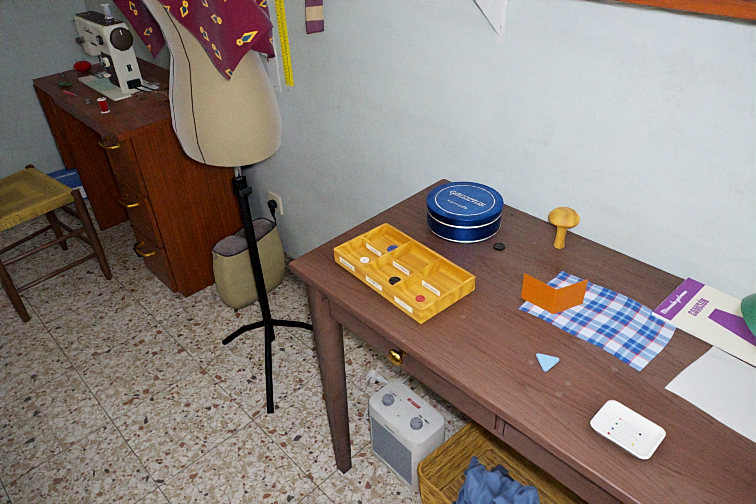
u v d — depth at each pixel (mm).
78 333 2171
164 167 2010
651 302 1067
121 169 2049
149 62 2468
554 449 826
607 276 1136
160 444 1744
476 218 1212
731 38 900
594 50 1072
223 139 1329
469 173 1447
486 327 1029
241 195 1554
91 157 2590
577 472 870
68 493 1618
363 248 1240
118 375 1986
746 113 930
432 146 1503
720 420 845
